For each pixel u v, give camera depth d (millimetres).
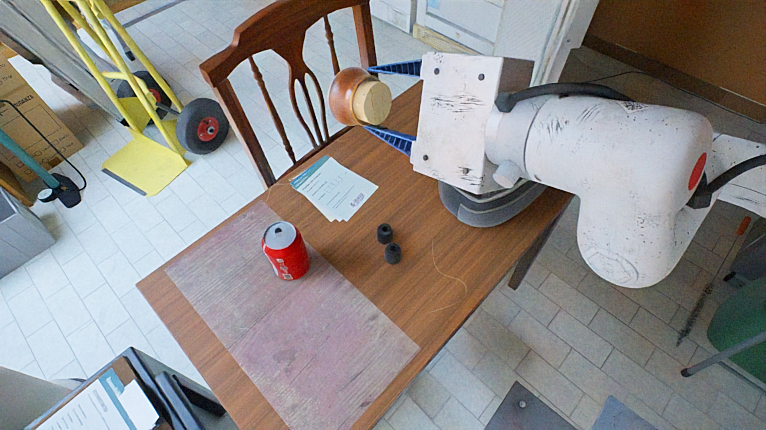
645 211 277
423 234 783
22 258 1595
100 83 1707
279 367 647
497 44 1923
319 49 2397
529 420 1251
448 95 386
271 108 1006
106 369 775
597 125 283
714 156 322
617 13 2141
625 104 285
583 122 290
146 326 1461
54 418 727
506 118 332
